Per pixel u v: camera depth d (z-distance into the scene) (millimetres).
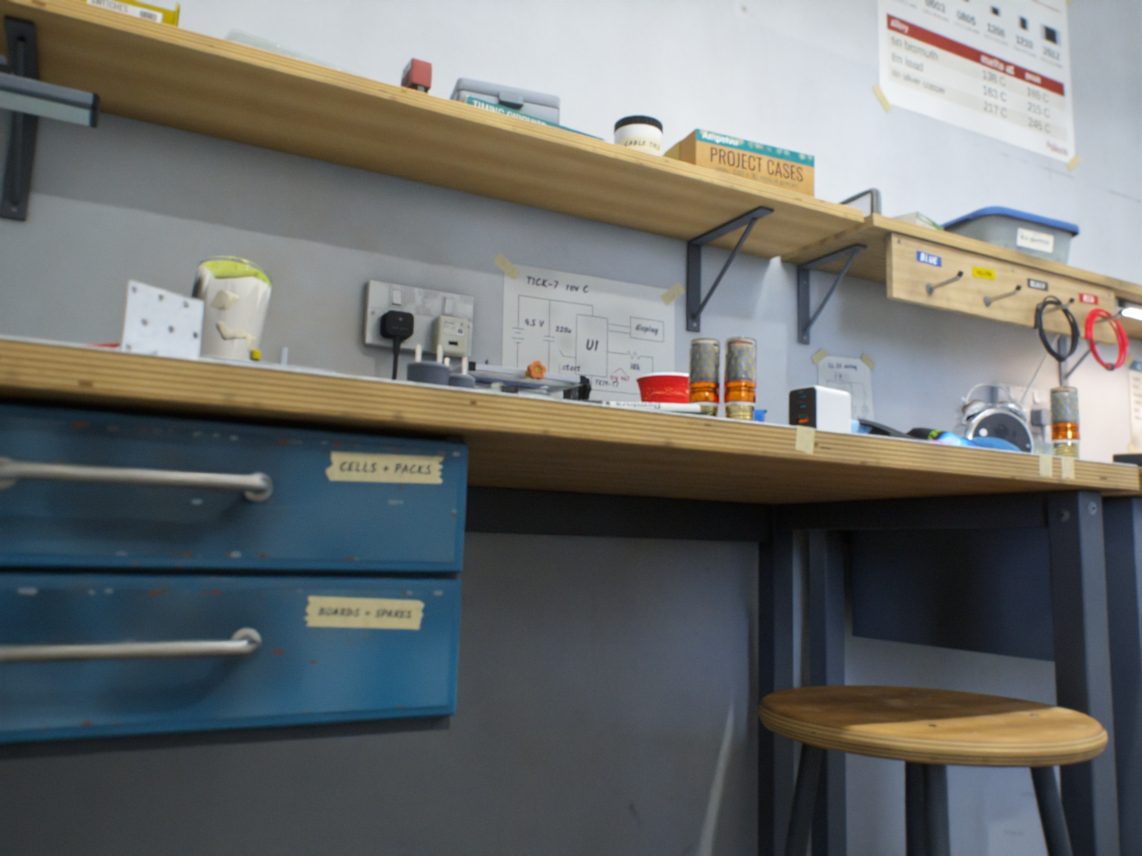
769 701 961
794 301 1629
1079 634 994
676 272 1513
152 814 1067
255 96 1074
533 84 1424
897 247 1460
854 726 832
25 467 507
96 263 1105
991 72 1969
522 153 1209
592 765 1340
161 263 1140
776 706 930
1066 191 2049
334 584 617
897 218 1584
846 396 868
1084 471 970
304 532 611
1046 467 940
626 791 1361
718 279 1460
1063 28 2114
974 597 1291
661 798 1388
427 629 643
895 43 1833
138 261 1127
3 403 540
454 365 1309
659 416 723
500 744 1277
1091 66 2151
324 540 616
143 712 554
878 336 1718
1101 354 2042
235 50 995
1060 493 1029
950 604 1325
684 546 1459
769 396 1577
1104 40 2190
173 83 1049
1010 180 1959
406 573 658
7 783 1005
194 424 587
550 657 1328
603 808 1340
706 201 1355
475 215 1351
